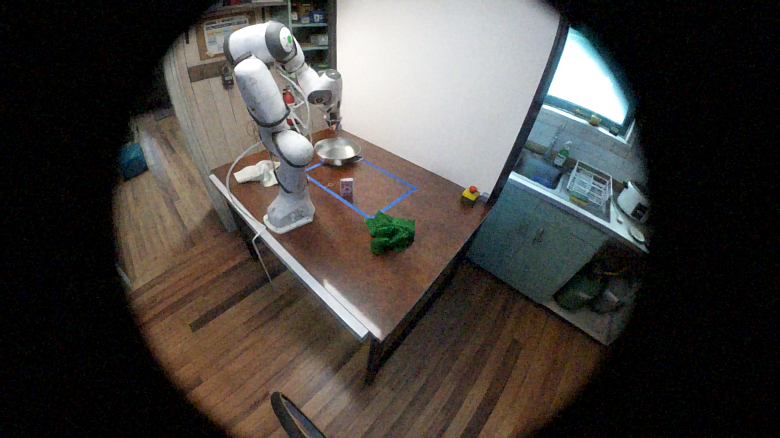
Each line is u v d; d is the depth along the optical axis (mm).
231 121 1578
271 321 1484
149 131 3454
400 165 1440
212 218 2112
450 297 1729
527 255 1522
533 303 1726
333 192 1186
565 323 1605
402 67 1206
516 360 1405
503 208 1490
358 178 1298
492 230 1622
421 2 969
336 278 825
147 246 1786
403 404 1203
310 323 1504
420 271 876
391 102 1363
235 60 594
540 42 769
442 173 1369
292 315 1530
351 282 818
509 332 1548
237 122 1614
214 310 1485
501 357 1419
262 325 1457
